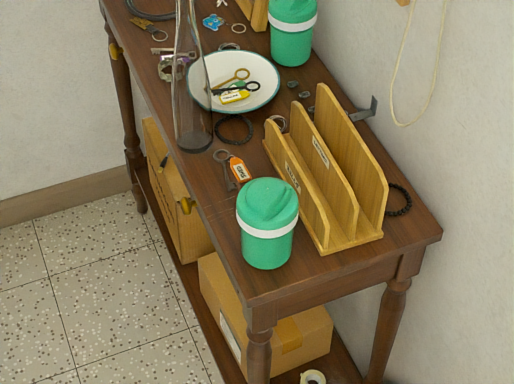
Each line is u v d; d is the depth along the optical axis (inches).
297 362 69.25
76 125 84.47
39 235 89.60
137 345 80.50
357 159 47.30
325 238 46.03
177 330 81.67
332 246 46.94
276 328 66.55
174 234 76.15
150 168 80.14
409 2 46.03
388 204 49.71
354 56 55.41
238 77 56.51
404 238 47.96
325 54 60.13
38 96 79.81
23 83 77.98
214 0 63.53
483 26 40.08
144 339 80.95
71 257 87.63
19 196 88.19
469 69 42.39
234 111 53.30
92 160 89.02
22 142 83.21
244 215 42.79
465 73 42.86
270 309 48.47
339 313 74.93
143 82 57.10
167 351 80.07
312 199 46.14
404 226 48.57
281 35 55.72
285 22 54.53
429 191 50.72
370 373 63.36
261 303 45.82
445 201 49.11
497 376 49.34
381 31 50.55
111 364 79.08
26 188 88.09
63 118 83.09
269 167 51.70
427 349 58.18
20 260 87.32
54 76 78.84
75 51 77.71
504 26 38.46
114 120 86.08
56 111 82.07
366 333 69.51
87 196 91.94
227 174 51.05
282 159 49.84
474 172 44.93
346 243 47.10
